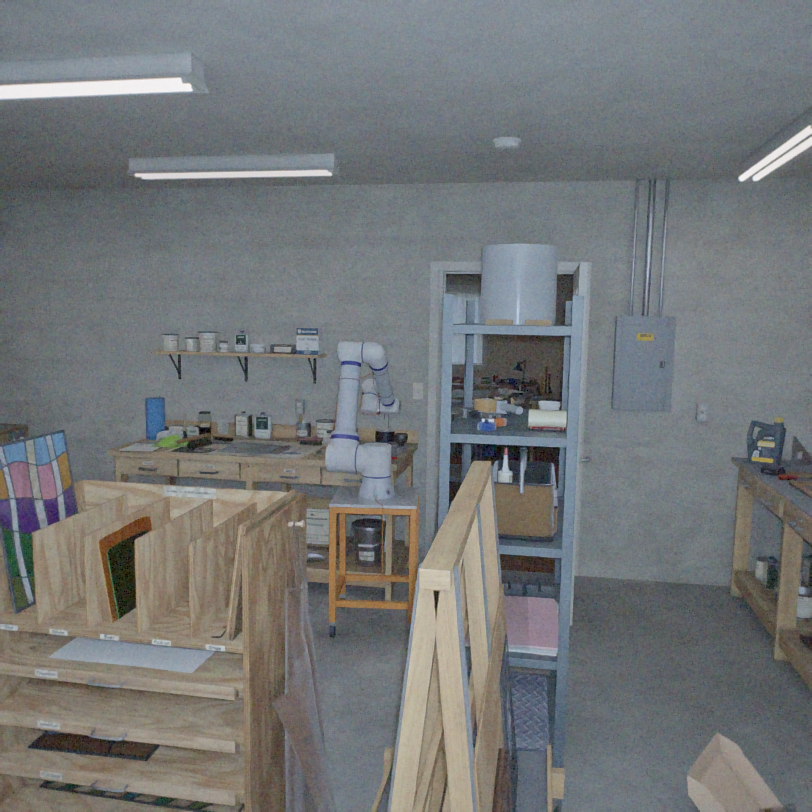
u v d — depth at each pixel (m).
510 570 5.180
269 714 2.286
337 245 5.143
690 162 4.188
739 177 4.181
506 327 2.491
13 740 2.391
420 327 5.106
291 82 2.861
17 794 2.388
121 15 2.241
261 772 2.236
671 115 3.237
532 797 2.339
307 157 4.122
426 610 1.464
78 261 5.506
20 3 2.165
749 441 4.527
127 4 2.160
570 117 3.294
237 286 5.308
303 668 2.358
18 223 5.557
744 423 4.801
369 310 5.156
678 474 4.913
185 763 2.297
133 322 5.484
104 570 2.271
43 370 5.663
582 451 4.993
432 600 1.460
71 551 2.374
